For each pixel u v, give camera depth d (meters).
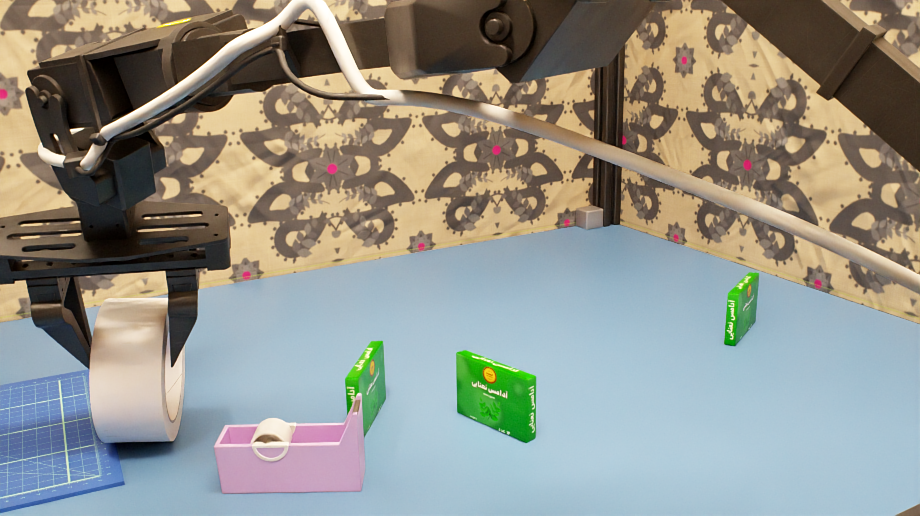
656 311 0.896
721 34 1.017
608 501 0.557
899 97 0.266
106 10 0.882
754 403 0.687
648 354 0.788
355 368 0.644
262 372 0.767
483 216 1.164
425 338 0.838
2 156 0.867
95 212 0.529
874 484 0.566
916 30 0.799
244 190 0.998
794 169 0.953
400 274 1.037
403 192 1.098
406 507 0.556
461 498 0.565
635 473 0.590
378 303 0.938
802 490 0.563
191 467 0.609
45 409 0.694
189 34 0.426
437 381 0.742
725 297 0.932
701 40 1.047
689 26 1.061
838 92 0.275
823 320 0.859
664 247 1.125
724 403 0.688
